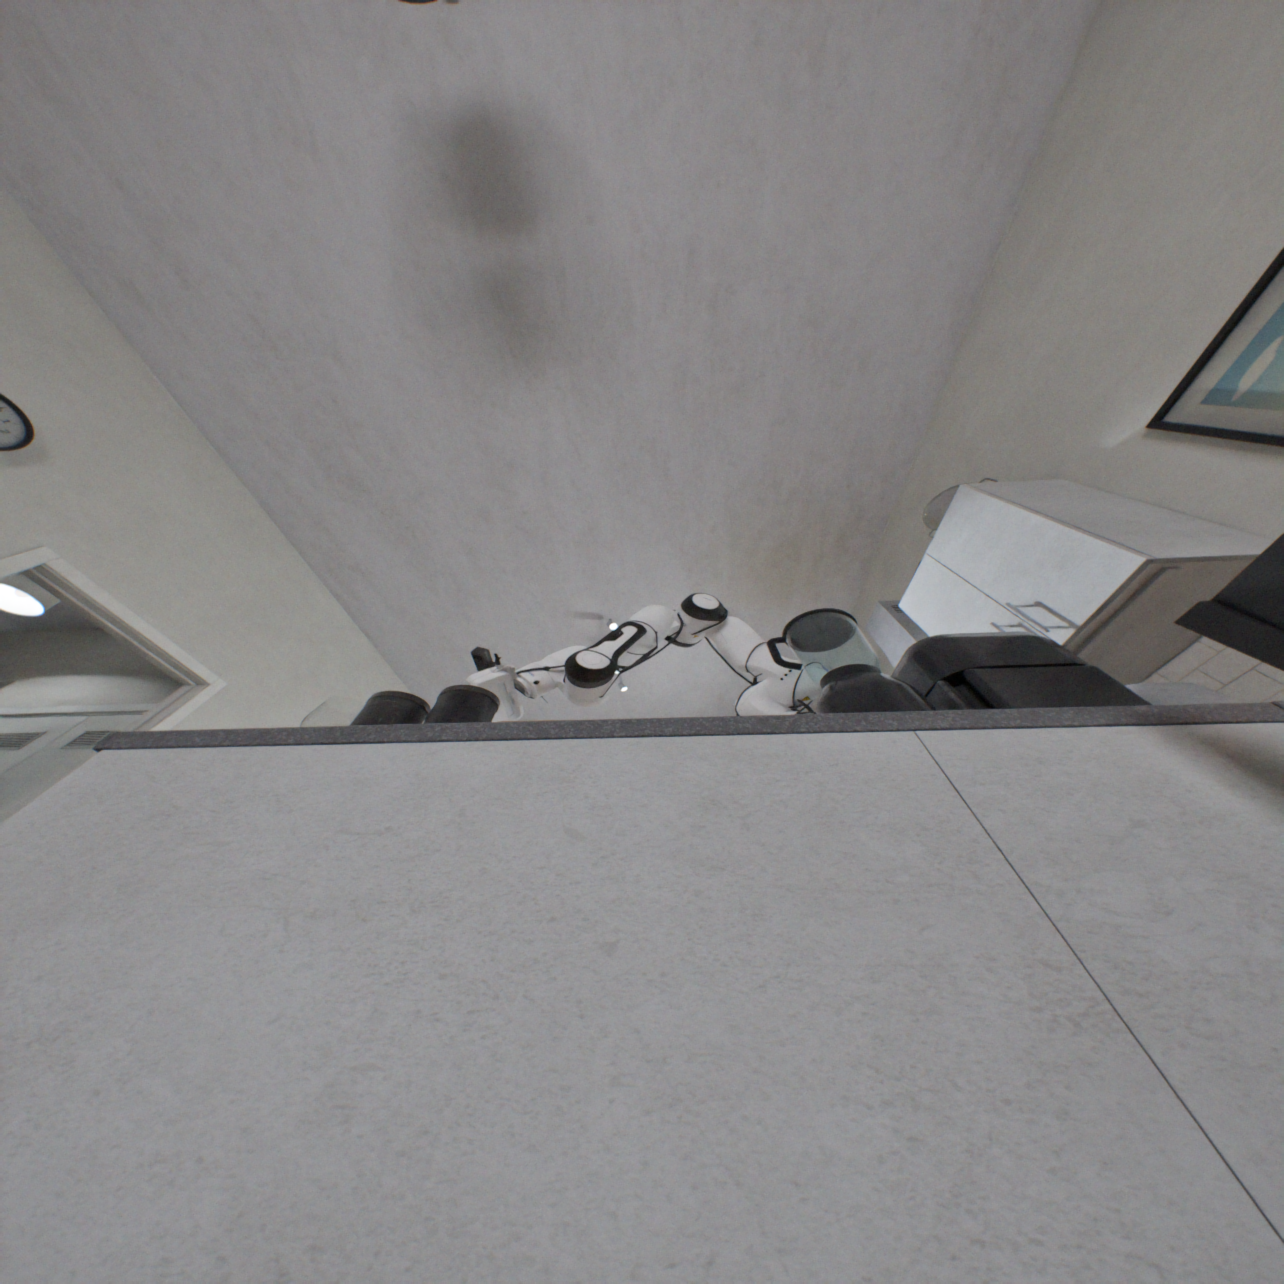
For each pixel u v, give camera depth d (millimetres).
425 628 3262
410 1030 314
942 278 1726
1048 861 389
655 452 2254
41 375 1626
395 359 1948
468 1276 227
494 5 1272
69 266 1717
